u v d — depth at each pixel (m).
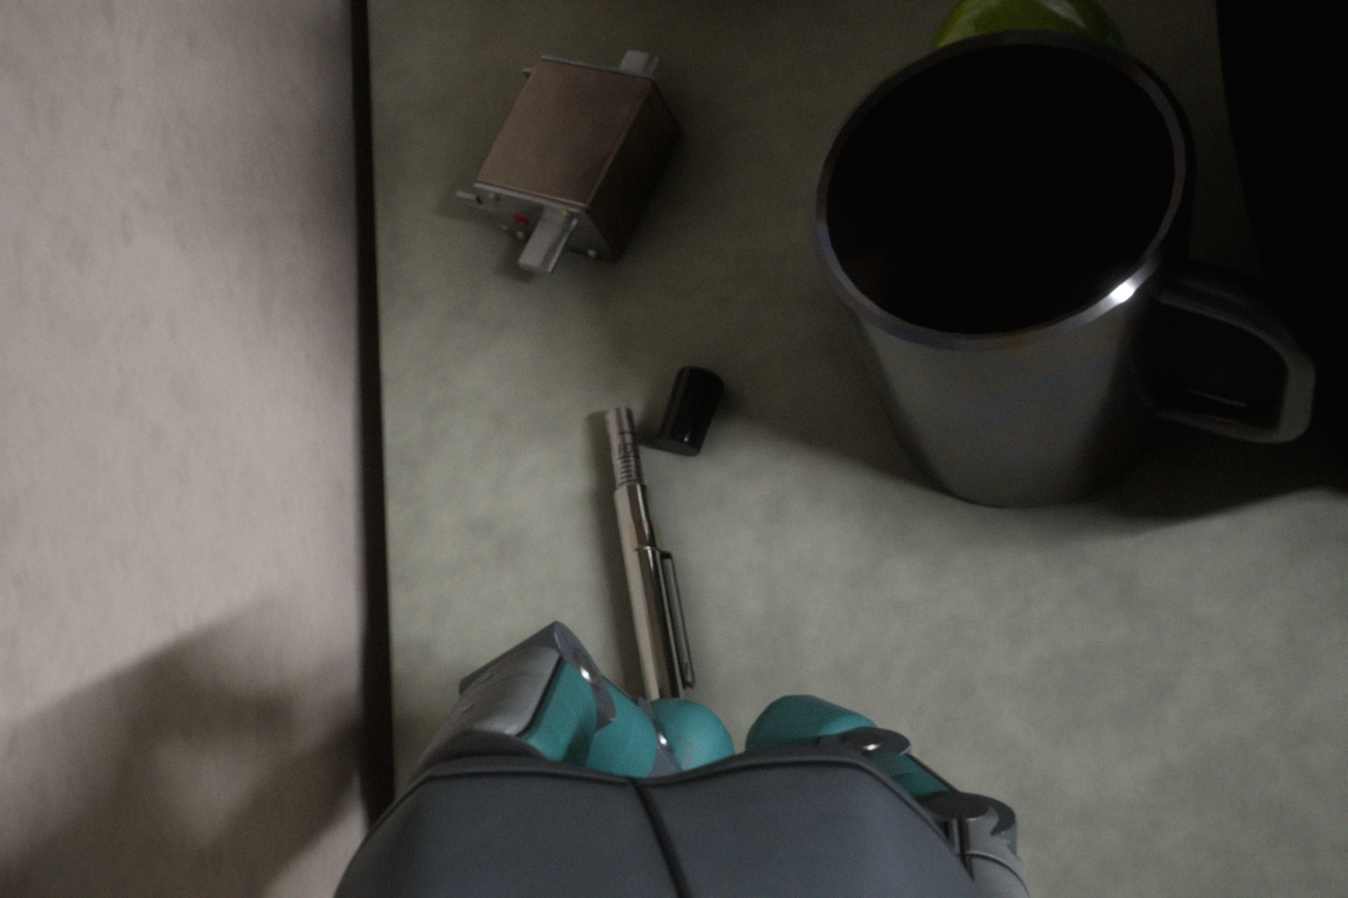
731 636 0.375
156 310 0.368
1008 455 0.325
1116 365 0.294
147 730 0.323
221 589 0.367
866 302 0.291
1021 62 0.306
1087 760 0.330
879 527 0.371
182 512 0.358
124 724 0.316
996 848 0.198
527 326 0.438
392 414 0.444
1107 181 0.329
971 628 0.352
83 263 0.342
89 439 0.328
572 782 0.142
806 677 0.363
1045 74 0.307
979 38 0.304
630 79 0.420
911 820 0.140
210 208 0.408
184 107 0.407
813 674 0.362
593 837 0.134
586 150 0.417
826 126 0.424
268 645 0.383
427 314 0.454
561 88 0.429
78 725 0.301
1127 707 0.331
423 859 0.133
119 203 0.363
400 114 0.492
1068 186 0.341
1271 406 0.304
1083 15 0.344
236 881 0.343
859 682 0.357
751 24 0.449
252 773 0.361
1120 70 0.290
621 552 0.396
